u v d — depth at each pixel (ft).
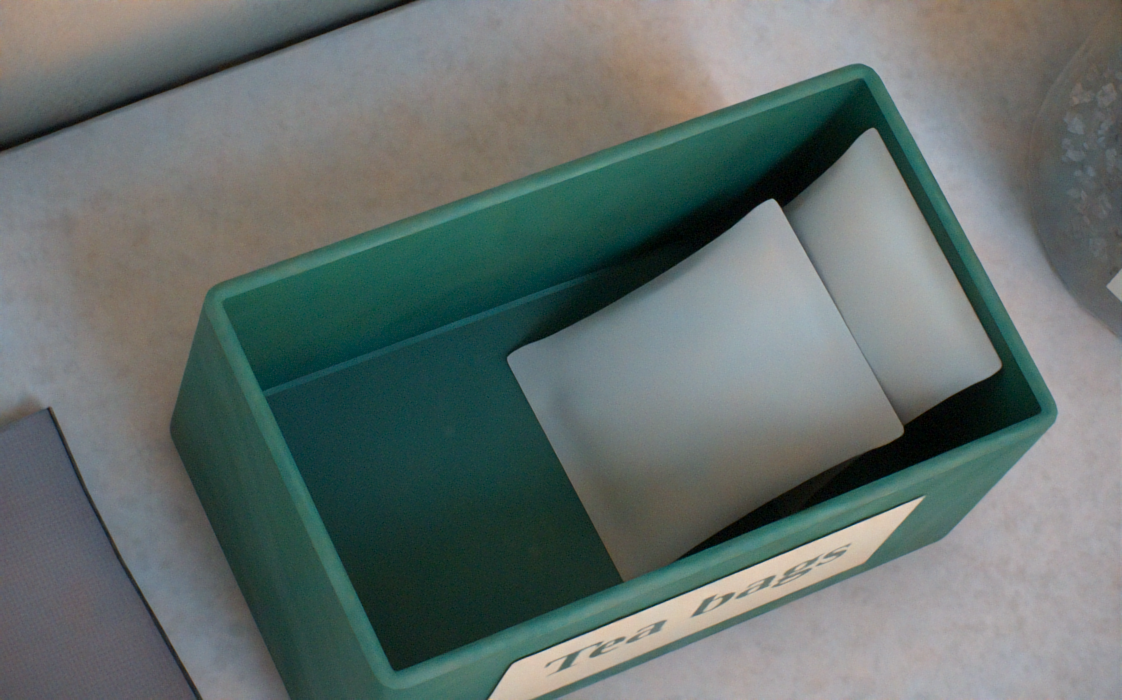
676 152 1.843
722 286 1.904
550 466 1.921
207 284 1.937
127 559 1.852
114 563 1.828
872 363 1.877
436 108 2.021
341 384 1.914
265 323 1.791
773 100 1.847
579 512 1.913
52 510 1.833
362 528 1.879
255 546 1.790
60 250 1.925
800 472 1.875
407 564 1.875
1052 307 2.057
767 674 1.909
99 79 1.952
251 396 1.701
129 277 1.928
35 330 1.900
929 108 2.100
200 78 2.027
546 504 1.910
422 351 1.935
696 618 1.830
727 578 1.763
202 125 1.981
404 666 1.848
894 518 1.826
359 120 2.006
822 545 1.801
